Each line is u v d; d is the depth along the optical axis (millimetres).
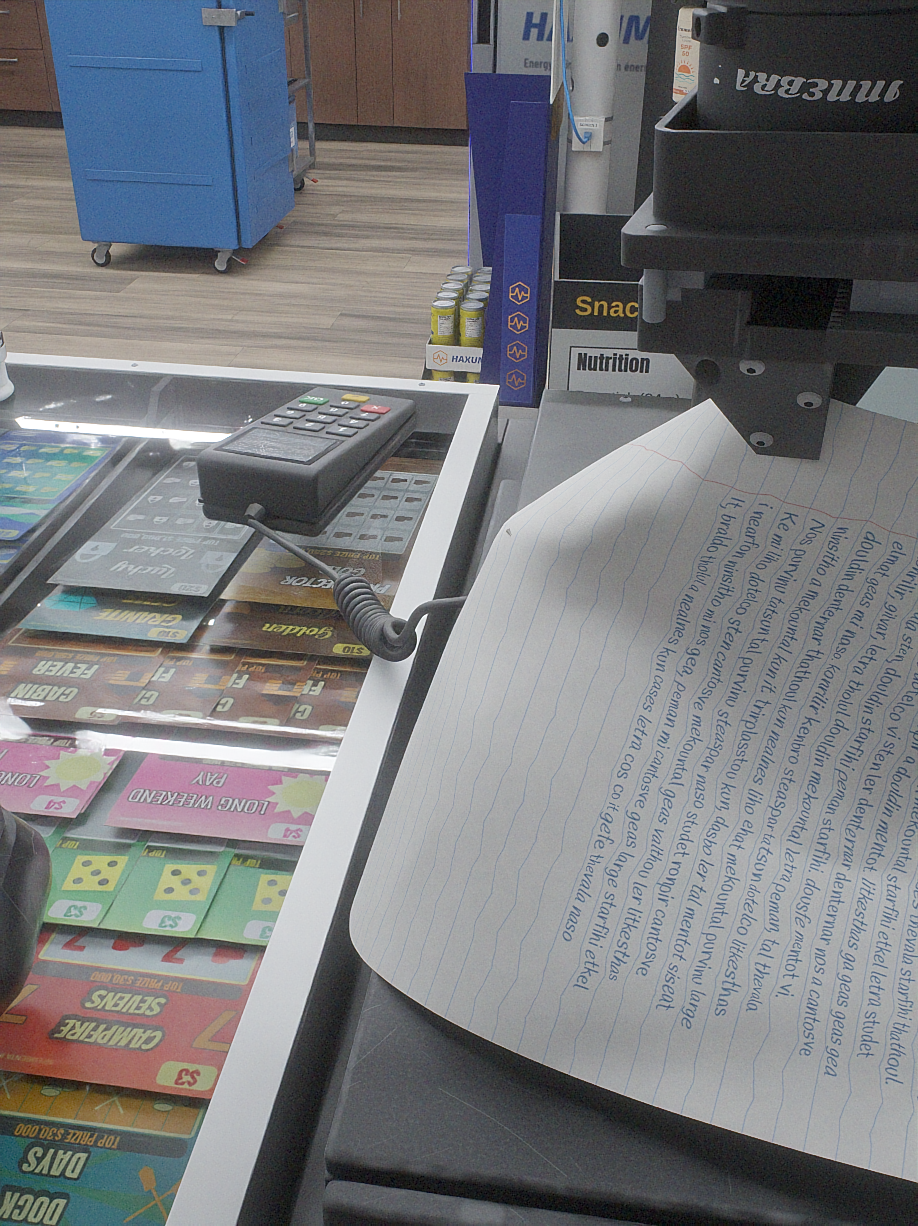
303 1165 427
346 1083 330
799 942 334
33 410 985
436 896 354
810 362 267
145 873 534
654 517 338
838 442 308
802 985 327
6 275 4446
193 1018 468
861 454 308
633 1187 305
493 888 345
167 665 667
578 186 2383
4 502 832
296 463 702
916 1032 317
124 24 4023
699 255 242
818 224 242
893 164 231
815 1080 309
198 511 826
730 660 354
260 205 4438
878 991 326
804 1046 315
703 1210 301
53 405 980
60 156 6201
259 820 558
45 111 6793
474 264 2911
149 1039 458
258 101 4309
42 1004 472
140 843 552
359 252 4776
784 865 345
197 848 550
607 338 733
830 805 351
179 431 956
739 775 353
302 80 5369
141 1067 446
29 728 622
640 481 341
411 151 6440
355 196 5565
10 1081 446
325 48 6341
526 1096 327
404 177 5912
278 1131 400
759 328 266
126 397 967
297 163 5462
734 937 334
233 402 956
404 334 3961
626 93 2659
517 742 353
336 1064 462
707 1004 324
